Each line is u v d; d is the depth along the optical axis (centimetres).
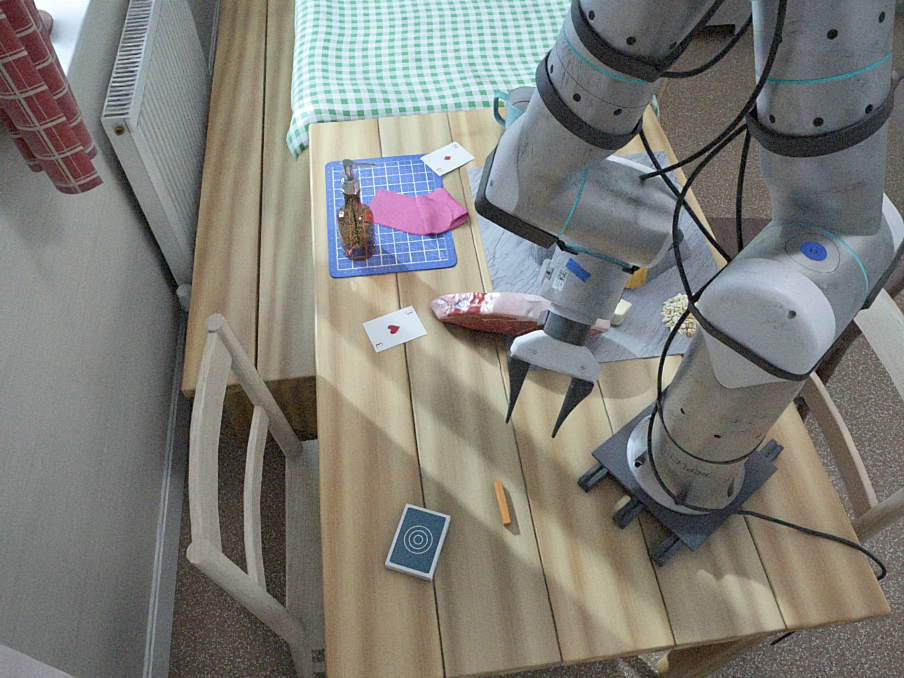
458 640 87.4
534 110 68.7
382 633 87.9
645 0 54.7
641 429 98.6
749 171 246.4
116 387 145.4
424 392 108.1
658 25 56.2
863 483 109.5
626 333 114.1
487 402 107.1
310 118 146.2
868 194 62.5
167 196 163.9
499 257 123.7
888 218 67.2
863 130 57.8
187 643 157.1
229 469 181.6
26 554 104.3
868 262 65.0
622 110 63.7
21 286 111.2
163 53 172.7
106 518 133.7
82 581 121.1
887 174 245.5
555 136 67.6
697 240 125.9
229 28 218.6
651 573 92.0
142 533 150.9
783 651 155.6
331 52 159.1
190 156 190.3
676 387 83.1
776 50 54.4
